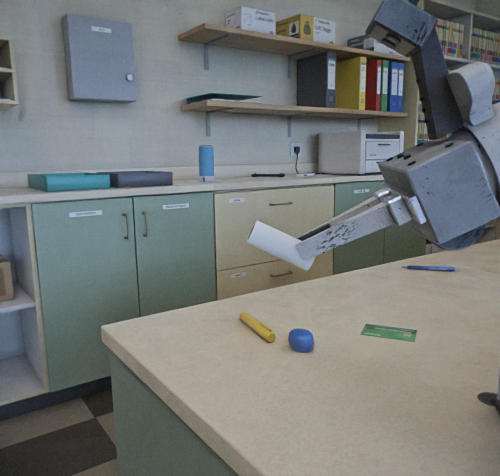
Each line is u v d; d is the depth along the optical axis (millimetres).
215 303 952
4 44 1852
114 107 2355
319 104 2838
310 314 880
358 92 2930
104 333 820
